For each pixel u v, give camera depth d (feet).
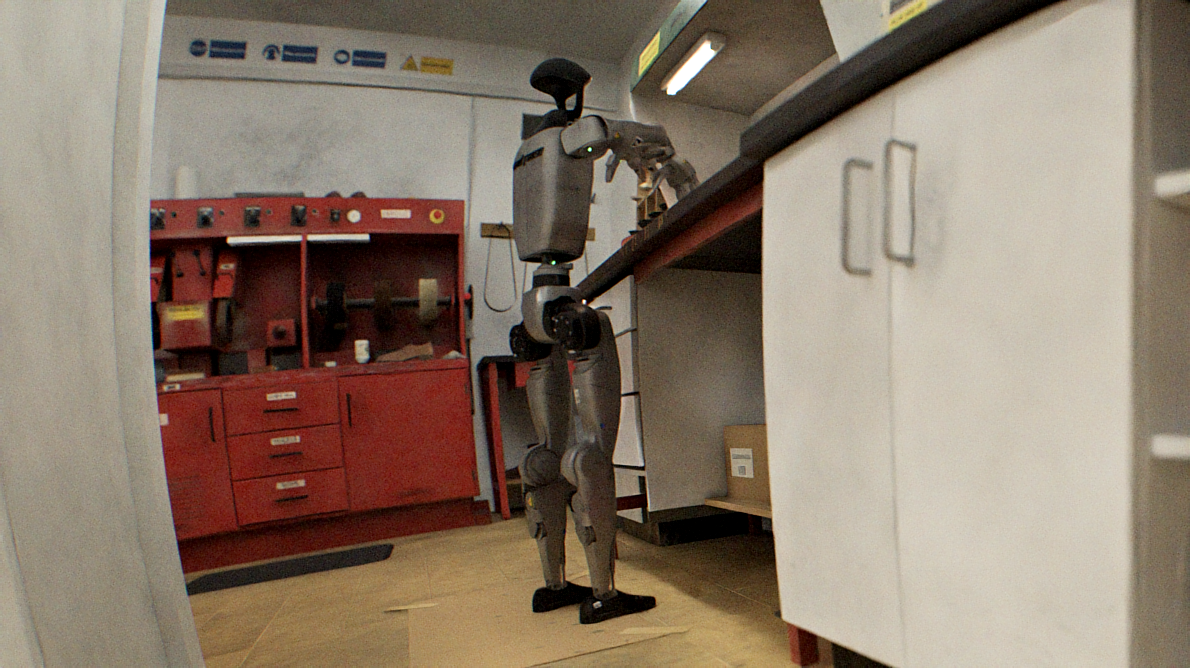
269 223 6.308
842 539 3.194
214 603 4.627
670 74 5.684
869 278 2.765
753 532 8.225
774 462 3.522
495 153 9.693
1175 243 2.129
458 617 4.618
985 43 2.176
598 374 4.420
